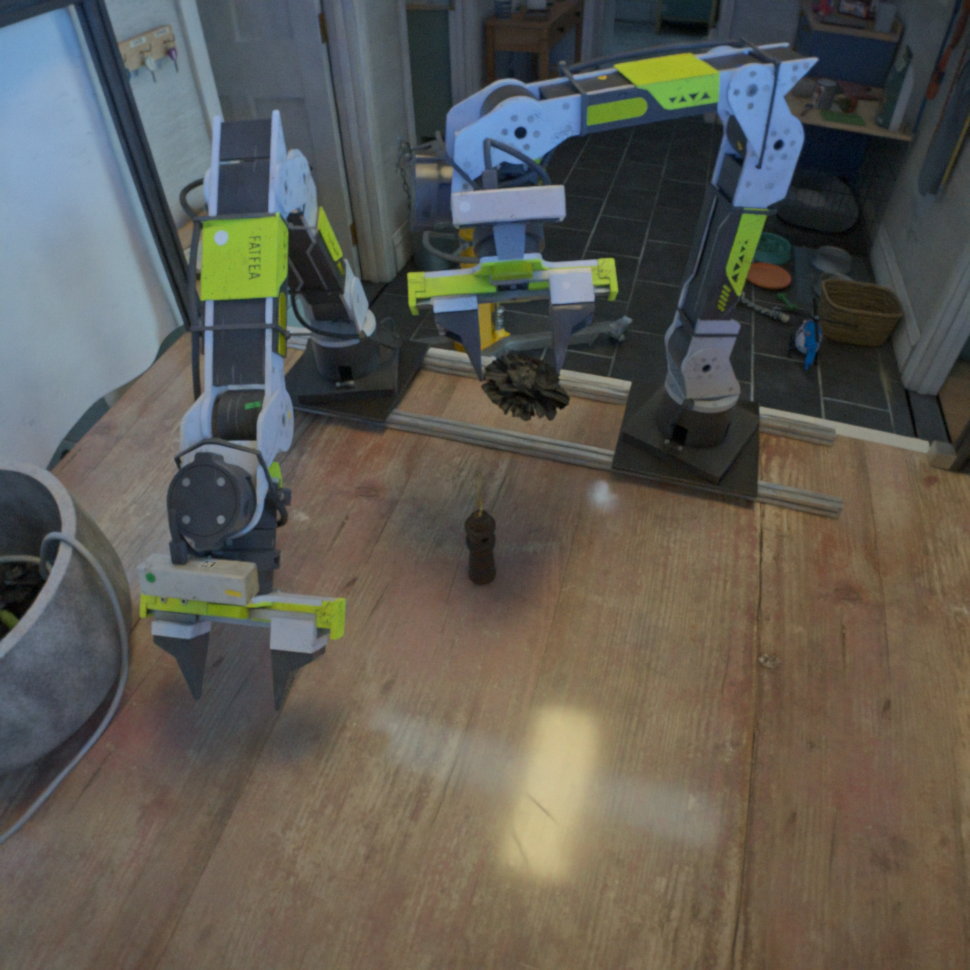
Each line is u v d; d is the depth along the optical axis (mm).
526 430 934
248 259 551
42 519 721
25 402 851
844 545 787
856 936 502
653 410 897
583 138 4163
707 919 520
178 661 565
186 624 564
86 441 940
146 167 906
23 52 713
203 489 490
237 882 546
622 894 538
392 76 2514
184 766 618
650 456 859
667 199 3509
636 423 880
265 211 553
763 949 501
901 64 2519
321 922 525
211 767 618
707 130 4313
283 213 575
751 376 2446
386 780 611
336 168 2533
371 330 923
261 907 532
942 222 2262
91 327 948
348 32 2169
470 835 576
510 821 584
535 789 604
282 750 631
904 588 742
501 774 614
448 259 2047
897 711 639
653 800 593
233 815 587
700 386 786
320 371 958
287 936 517
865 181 3298
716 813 582
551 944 513
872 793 585
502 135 539
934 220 2344
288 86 2338
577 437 923
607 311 2742
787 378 2436
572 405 969
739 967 493
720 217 657
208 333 555
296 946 512
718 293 692
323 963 503
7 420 819
